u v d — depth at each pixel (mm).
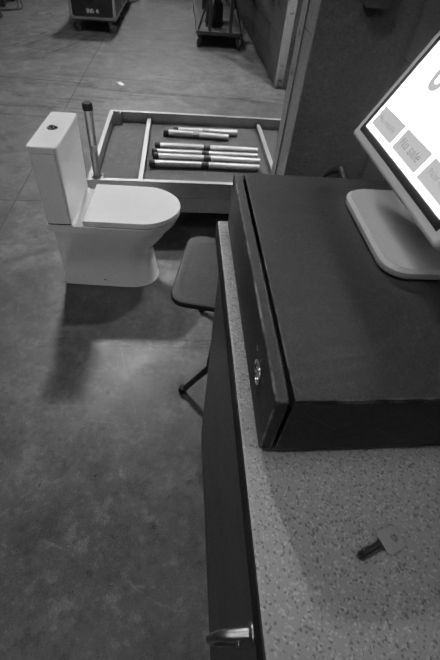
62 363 1569
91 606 1047
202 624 1039
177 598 1075
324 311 424
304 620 324
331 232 526
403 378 371
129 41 4893
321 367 373
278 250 490
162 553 1147
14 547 1126
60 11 5813
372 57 1189
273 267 467
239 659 497
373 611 332
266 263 471
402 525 381
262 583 340
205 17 5324
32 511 1195
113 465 1311
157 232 1646
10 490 1230
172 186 1960
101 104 3411
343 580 346
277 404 349
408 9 1101
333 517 382
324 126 1338
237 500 528
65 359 1583
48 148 1343
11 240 2062
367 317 423
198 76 4129
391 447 437
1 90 3483
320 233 522
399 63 1205
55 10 5839
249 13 5563
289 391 457
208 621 1045
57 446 1339
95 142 1808
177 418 1446
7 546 1126
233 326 541
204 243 1441
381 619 328
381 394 357
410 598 340
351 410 363
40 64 4047
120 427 1405
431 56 465
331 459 423
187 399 1503
